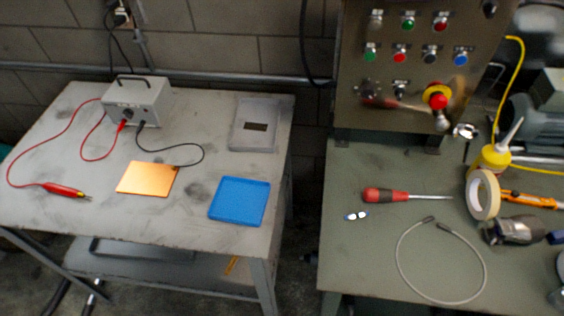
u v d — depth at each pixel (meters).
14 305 1.531
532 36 0.849
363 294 0.701
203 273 1.165
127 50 1.195
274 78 1.165
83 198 0.889
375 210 0.825
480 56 0.699
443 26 0.651
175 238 0.803
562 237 0.728
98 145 1.010
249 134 1.005
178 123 1.054
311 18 1.001
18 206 0.882
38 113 1.555
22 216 0.862
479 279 0.709
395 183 0.873
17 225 0.846
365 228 0.796
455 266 0.729
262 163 0.936
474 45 0.683
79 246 1.252
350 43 0.720
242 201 0.856
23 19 1.159
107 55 1.226
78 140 1.027
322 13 0.984
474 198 0.809
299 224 1.724
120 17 1.004
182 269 1.178
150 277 1.165
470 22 0.648
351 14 0.671
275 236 1.241
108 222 0.839
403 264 0.737
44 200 0.891
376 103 0.835
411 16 0.655
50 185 0.894
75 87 1.196
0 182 0.937
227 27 1.065
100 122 1.074
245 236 0.797
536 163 0.886
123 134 1.034
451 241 0.765
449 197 0.833
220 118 1.059
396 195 0.820
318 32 1.032
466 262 0.733
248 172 0.918
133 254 1.219
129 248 1.234
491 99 1.012
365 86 0.785
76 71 1.312
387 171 0.898
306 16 0.998
